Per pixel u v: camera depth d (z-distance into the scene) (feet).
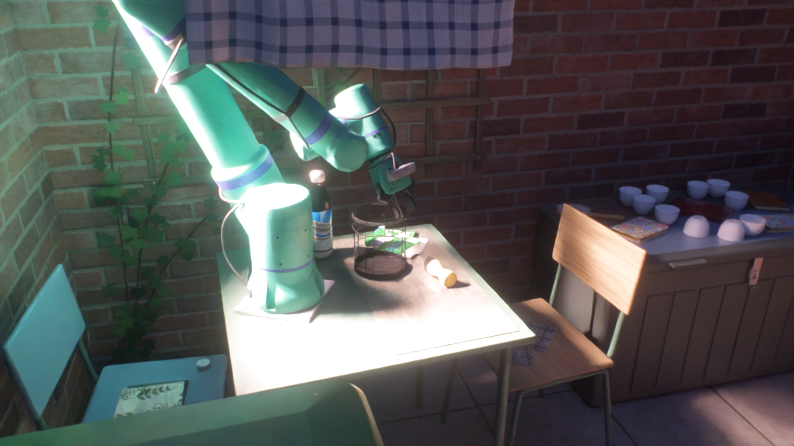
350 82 7.166
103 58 6.443
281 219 4.853
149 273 7.403
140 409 5.347
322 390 2.787
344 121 5.523
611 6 7.580
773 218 7.802
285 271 5.035
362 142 5.099
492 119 7.787
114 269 7.341
